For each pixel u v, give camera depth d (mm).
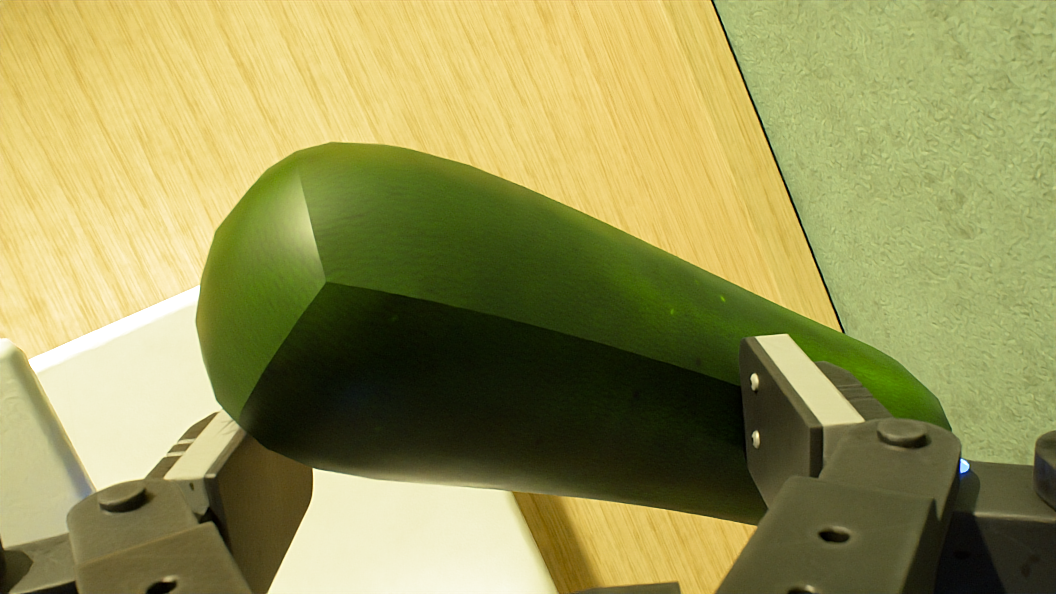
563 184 335
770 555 69
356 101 313
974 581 93
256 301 101
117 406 263
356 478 284
